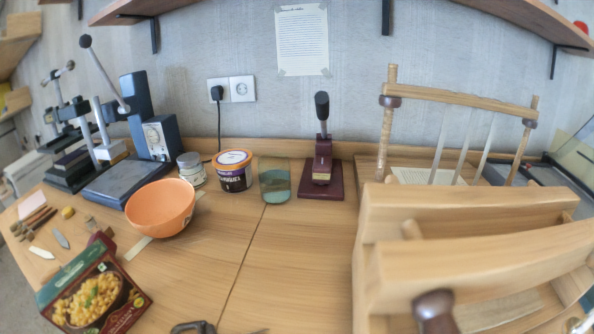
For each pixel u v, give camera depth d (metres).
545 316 0.138
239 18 0.525
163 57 0.600
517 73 0.449
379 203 0.217
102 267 0.168
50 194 0.447
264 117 0.664
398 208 0.215
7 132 0.838
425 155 0.614
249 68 0.595
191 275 0.299
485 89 0.506
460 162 0.358
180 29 0.550
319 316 0.249
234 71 0.604
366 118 0.621
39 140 0.953
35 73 0.673
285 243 0.375
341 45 0.533
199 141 0.701
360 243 0.259
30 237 0.253
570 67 0.353
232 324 0.233
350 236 0.386
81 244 0.305
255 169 0.621
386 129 0.348
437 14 0.440
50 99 0.755
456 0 0.383
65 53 0.603
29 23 0.405
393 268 0.144
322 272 0.317
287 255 0.350
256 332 0.219
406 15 0.462
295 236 0.390
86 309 0.134
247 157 0.505
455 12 0.423
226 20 0.530
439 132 0.602
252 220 0.429
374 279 0.156
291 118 0.654
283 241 0.379
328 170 0.479
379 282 0.140
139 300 0.216
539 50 0.383
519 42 0.400
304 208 0.464
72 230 0.333
